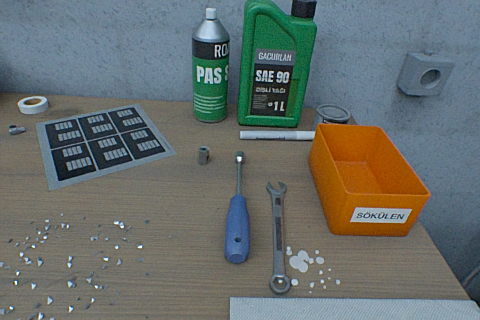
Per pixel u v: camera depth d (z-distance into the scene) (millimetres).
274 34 495
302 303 307
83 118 575
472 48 623
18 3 554
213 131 574
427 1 569
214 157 508
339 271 348
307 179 479
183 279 326
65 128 543
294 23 487
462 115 716
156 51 611
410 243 388
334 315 300
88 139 521
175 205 414
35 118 566
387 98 685
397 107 699
